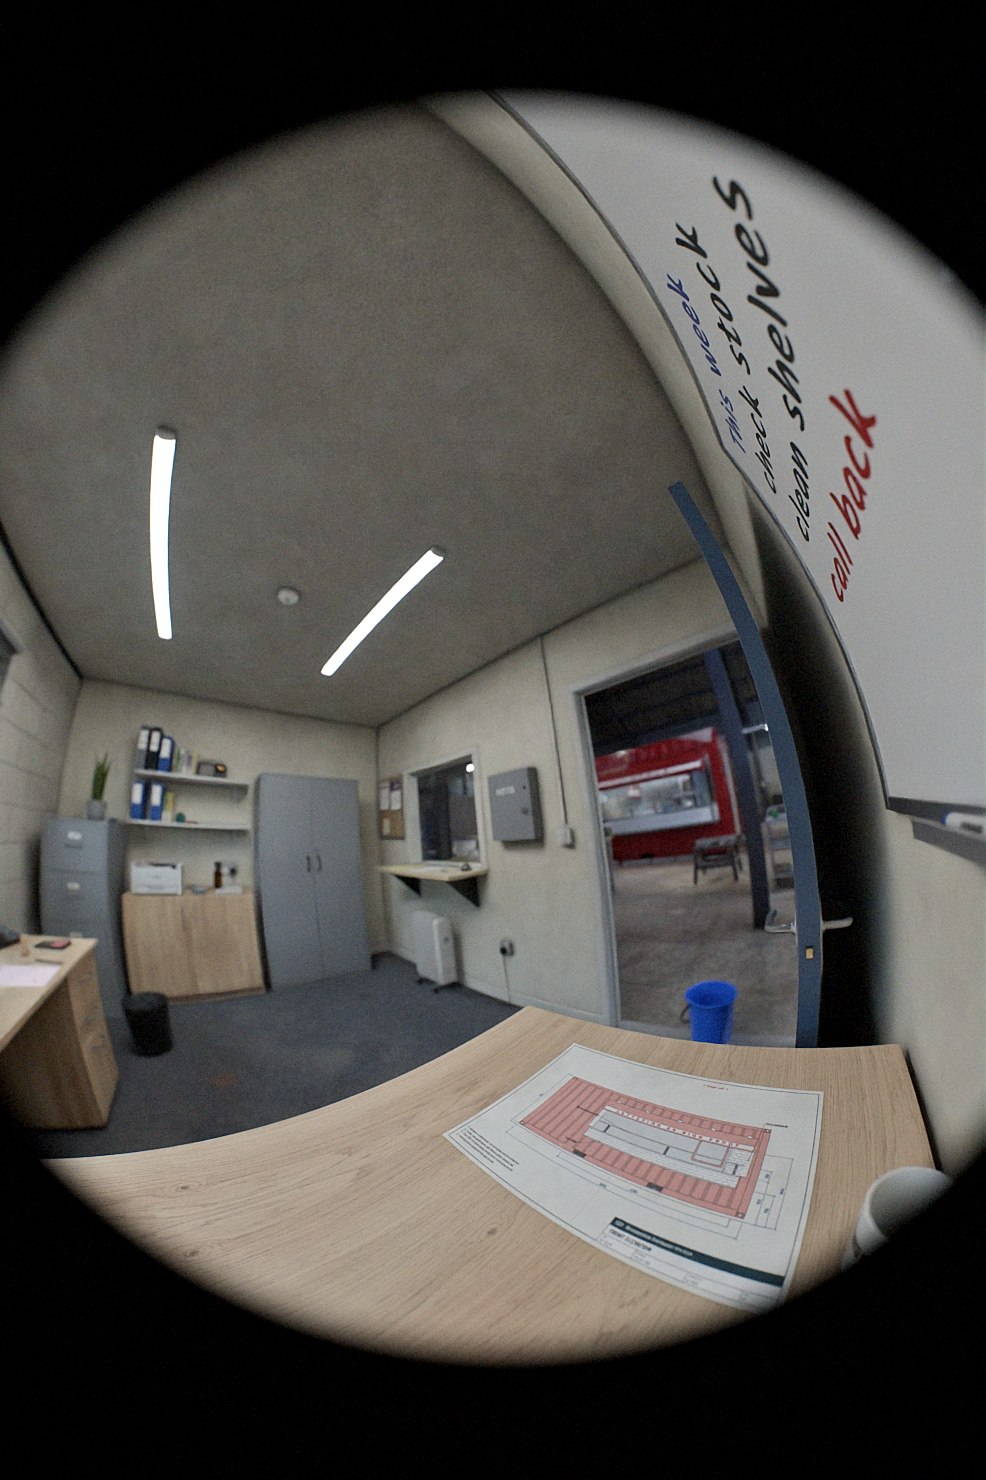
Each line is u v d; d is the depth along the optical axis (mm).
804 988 354
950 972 129
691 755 6295
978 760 114
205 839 2141
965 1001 93
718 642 1485
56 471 407
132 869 1410
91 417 355
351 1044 1365
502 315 524
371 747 3648
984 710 102
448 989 2169
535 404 800
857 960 494
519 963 1951
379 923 3096
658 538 1409
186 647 1669
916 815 221
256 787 2523
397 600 1686
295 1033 1373
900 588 176
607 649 1882
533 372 694
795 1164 113
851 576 268
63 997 401
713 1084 281
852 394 108
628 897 4387
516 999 1895
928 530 110
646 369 663
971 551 79
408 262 358
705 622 1497
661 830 6859
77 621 1073
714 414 441
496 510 1230
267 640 1830
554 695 2103
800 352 125
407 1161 212
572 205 176
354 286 387
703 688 10457
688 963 2035
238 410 602
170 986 1296
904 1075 131
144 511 761
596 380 715
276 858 2226
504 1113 305
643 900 4078
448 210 248
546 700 2141
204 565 1139
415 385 698
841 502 214
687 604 1571
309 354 527
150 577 1066
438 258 361
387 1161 208
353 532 1222
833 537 272
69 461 416
